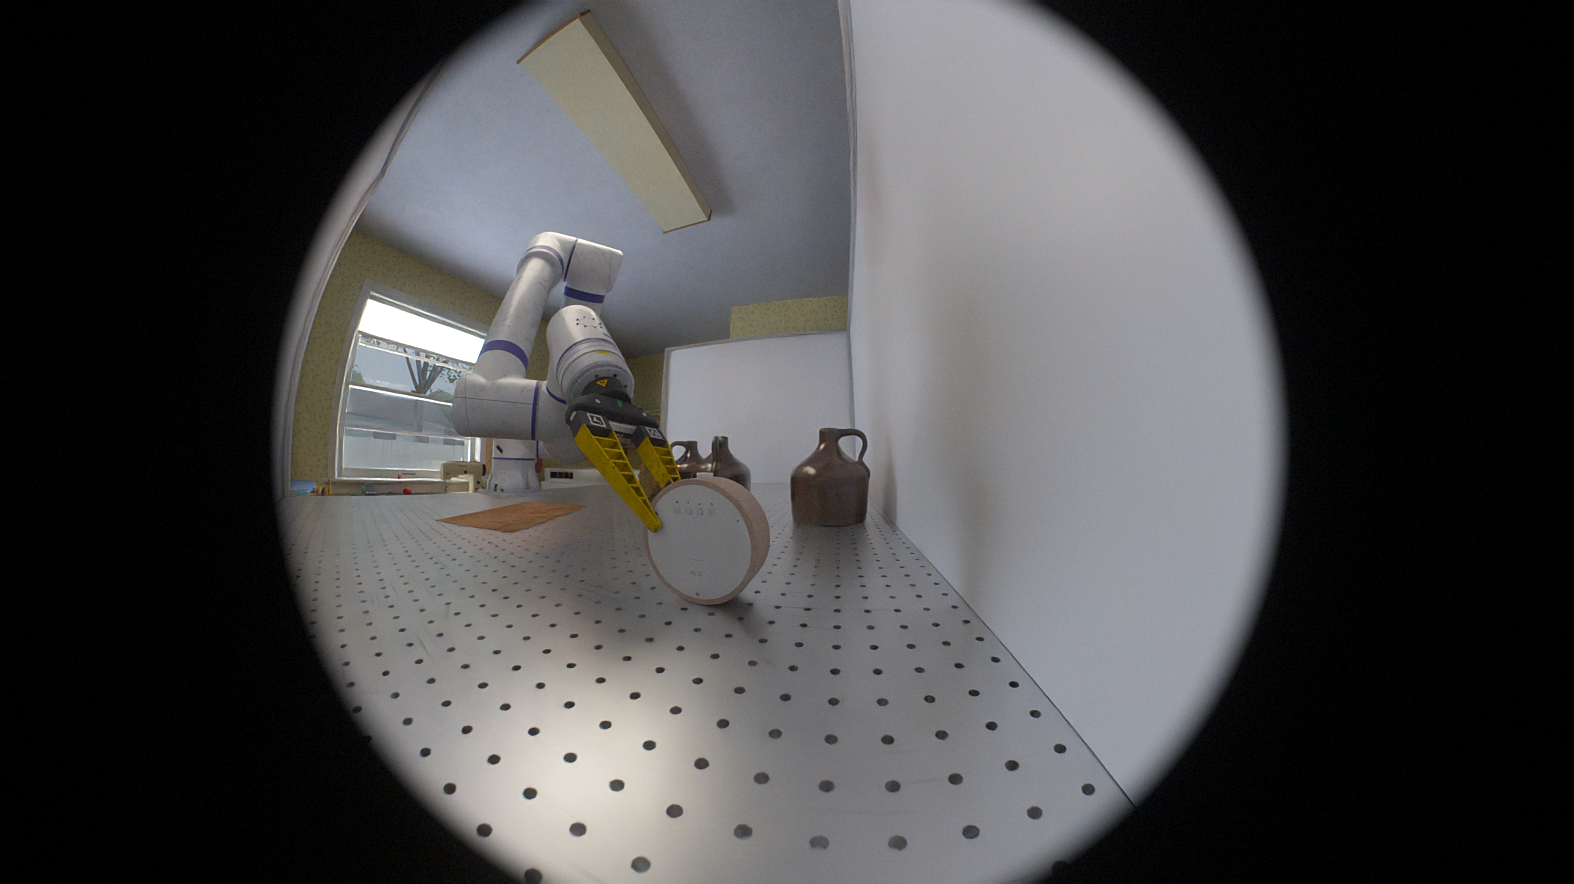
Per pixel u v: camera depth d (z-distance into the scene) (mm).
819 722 96
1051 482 108
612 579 249
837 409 1664
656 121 684
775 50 438
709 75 527
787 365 1744
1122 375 60
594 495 895
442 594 126
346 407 500
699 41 371
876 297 617
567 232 1236
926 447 329
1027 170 76
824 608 214
